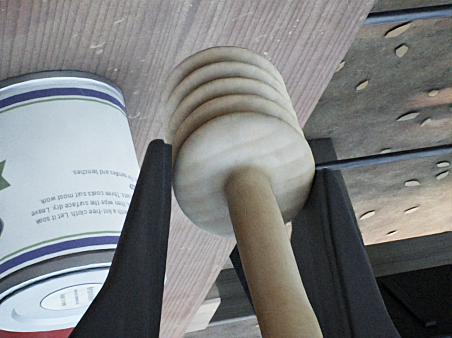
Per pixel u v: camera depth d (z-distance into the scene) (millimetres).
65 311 567
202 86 171
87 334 134
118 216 532
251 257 146
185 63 180
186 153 162
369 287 152
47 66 546
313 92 644
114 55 552
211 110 166
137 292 141
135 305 139
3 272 521
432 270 2036
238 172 162
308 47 594
